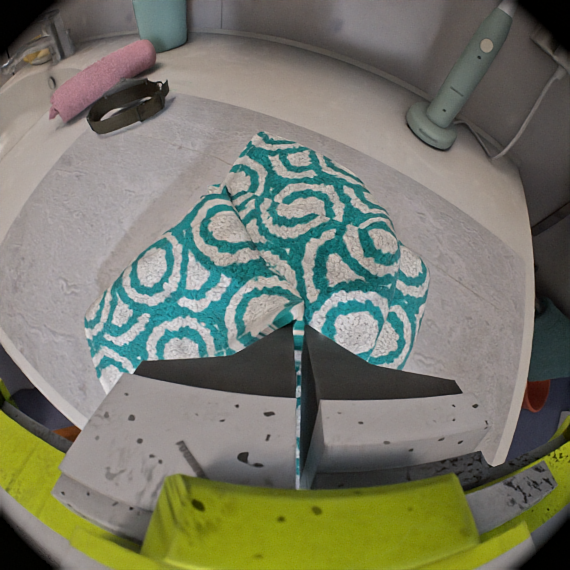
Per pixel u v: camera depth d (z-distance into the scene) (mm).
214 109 205
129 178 173
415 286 140
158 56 241
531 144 227
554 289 415
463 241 194
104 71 174
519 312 183
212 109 205
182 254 122
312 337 93
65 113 169
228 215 123
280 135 201
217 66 235
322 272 114
